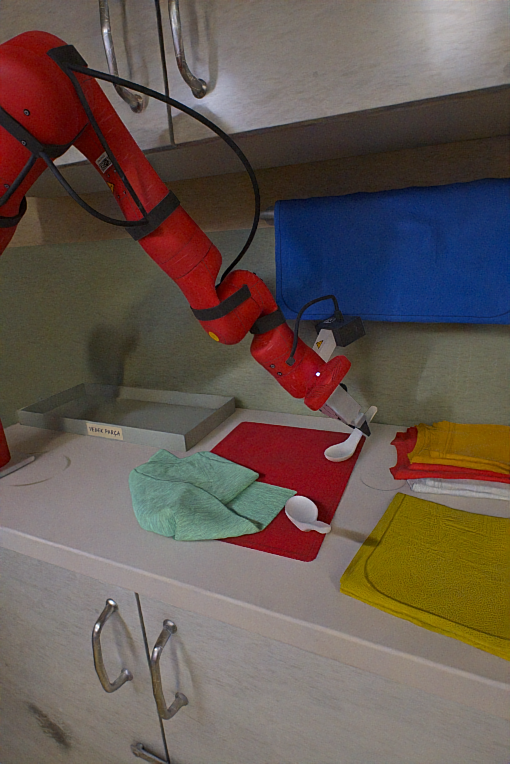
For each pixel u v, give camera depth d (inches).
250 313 23.21
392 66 17.36
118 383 44.45
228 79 20.09
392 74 17.44
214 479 26.57
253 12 18.80
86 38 22.33
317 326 27.90
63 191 36.45
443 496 24.27
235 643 20.24
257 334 25.48
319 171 30.22
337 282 29.11
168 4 18.43
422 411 32.48
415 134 23.37
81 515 24.81
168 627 21.60
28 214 42.36
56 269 43.09
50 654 28.16
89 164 25.54
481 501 23.61
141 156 19.24
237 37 19.37
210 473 27.25
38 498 26.81
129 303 40.66
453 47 16.40
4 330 49.19
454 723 16.45
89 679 27.06
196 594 19.08
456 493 24.00
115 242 39.16
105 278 40.91
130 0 20.81
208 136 21.30
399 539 20.48
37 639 28.25
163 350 40.74
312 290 30.04
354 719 18.58
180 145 22.51
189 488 24.86
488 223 24.63
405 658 15.47
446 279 26.35
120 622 23.65
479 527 20.88
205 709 22.90
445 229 25.60
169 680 23.45
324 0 17.61
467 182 24.77
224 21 19.39
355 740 18.96
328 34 17.92
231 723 22.34
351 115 18.95
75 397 43.75
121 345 42.68
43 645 28.17
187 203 35.07
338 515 23.26
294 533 21.93
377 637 16.17
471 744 16.43
